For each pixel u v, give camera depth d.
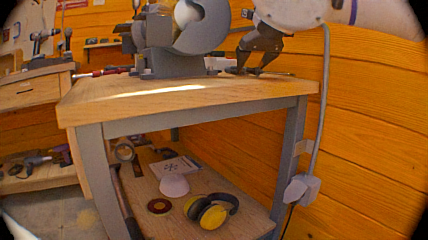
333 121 0.462
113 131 0.271
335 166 0.468
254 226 0.589
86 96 0.244
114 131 0.272
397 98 0.301
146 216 0.623
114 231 0.296
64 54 0.948
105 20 1.406
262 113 0.682
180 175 0.789
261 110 0.418
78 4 1.219
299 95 0.472
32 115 1.237
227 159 0.901
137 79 0.433
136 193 0.743
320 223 0.514
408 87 0.271
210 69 0.491
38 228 0.754
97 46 1.278
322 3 0.168
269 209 0.710
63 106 0.200
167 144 1.214
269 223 0.597
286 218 0.638
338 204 0.460
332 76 0.443
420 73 0.241
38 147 1.318
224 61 0.634
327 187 0.493
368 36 0.331
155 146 1.181
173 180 0.751
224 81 0.368
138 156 1.050
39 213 0.876
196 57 0.476
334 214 0.471
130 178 0.842
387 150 0.335
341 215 0.450
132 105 0.251
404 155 0.293
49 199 1.039
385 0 0.130
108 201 0.280
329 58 0.431
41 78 0.813
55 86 0.876
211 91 0.309
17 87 0.727
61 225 0.851
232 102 0.337
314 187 0.490
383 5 0.135
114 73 0.687
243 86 0.340
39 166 1.051
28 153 1.158
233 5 0.698
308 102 0.521
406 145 0.289
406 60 0.262
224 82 0.353
